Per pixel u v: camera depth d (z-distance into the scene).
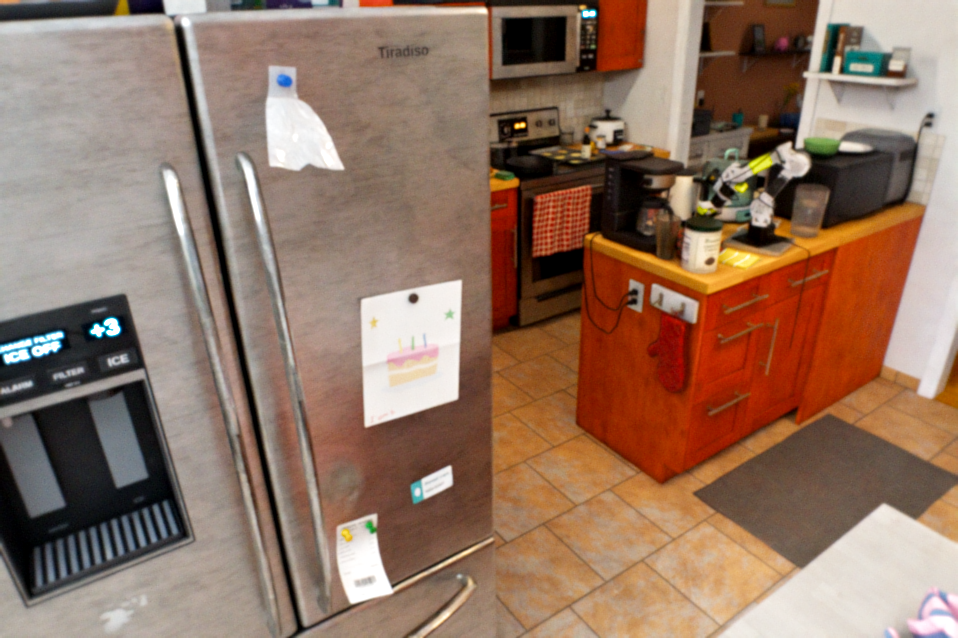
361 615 1.292
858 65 2.888
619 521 2.445
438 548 1.350
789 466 2.696
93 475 0.996
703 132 4.551
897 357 3.240
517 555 2.304
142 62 0.754
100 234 0.793
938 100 2.790
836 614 0.975
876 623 0.957
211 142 0.830
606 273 2.573
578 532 2.399
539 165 3.773
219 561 1.058
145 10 1.058
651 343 2.375
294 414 0.943
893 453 2.752
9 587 0.877
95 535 1.000
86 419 0.961
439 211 1.062
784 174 2.324
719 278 2.189
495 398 3.234
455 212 1.080
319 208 0.944
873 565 1.058
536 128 4.134
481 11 0.979
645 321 2.460
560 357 3.595
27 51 0.687
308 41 0.852
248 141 0.855
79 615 0.950
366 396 1.109
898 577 1.034
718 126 4.739
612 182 2.458
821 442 2.837
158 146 0.795
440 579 1.389
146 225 0.820
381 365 1.103
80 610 0.949
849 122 3.133
